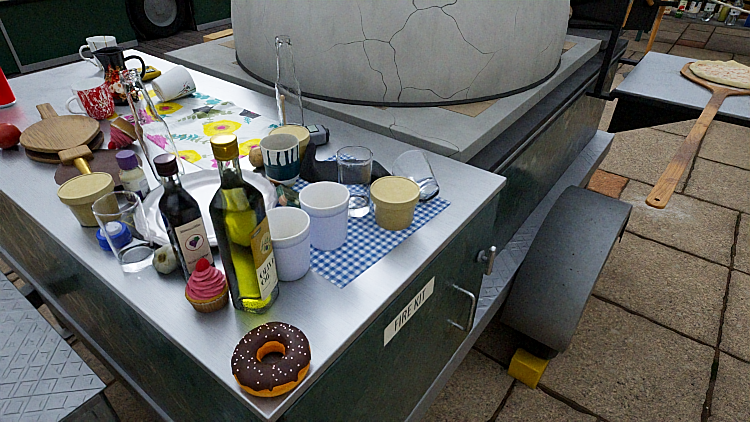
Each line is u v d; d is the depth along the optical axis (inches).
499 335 74.27
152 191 35.53
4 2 162.41
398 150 43.33
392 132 47.59
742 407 64.22
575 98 63.98
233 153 21.30
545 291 55.78
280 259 27.38
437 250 31.87
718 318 77.43
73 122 44.42
